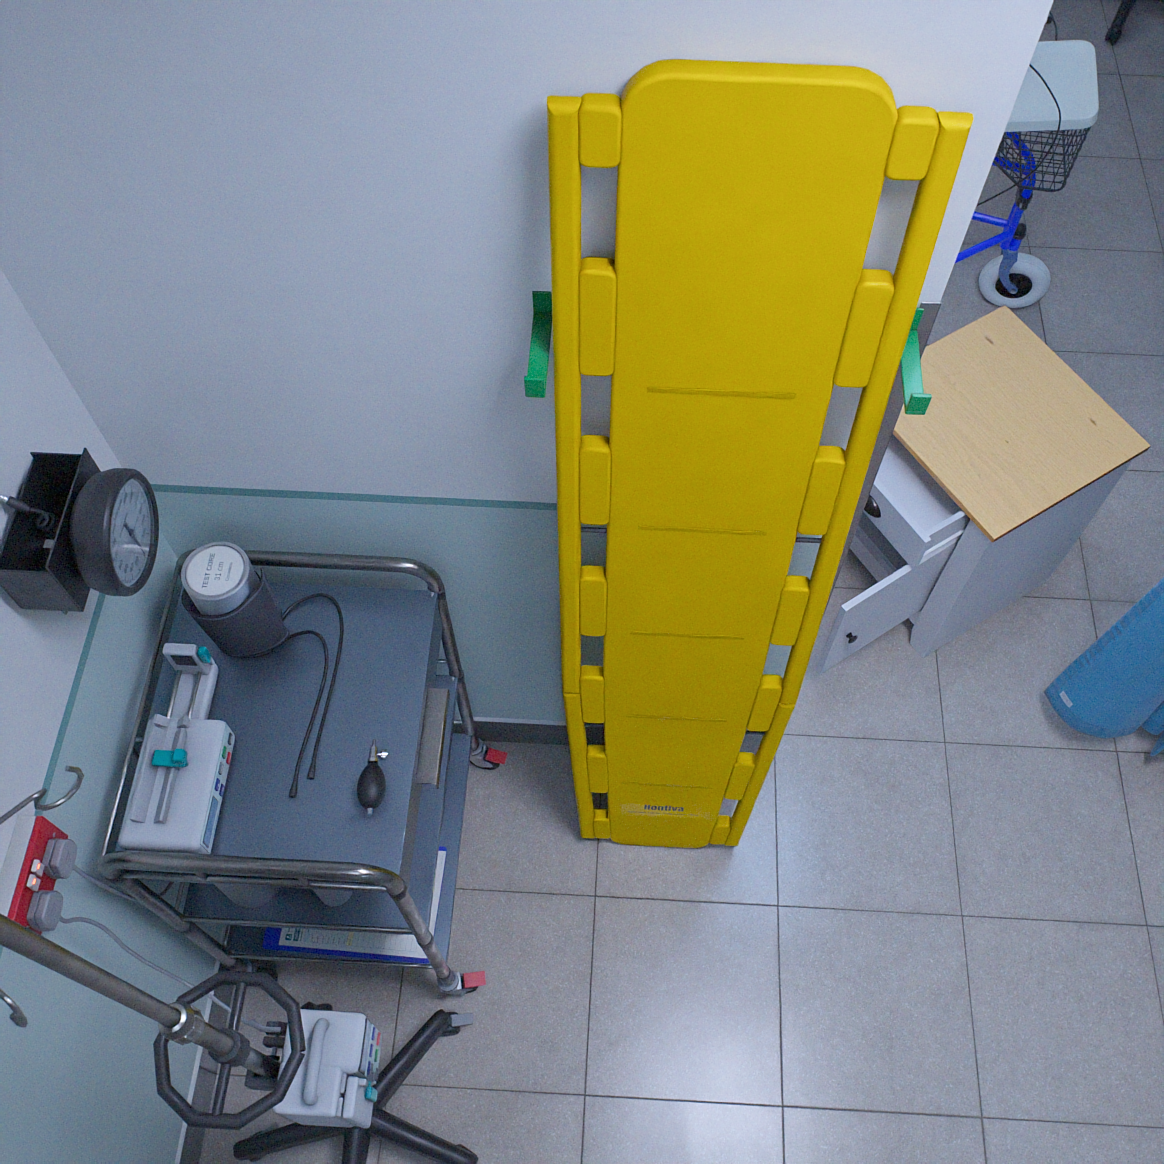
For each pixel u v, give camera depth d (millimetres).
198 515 1908
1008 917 2523
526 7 1085
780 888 2550
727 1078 2363
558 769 2678
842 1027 2412
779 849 2591
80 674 1690
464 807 2449
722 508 1619
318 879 1731
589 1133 2313
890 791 2658
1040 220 3531
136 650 1882
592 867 2569
